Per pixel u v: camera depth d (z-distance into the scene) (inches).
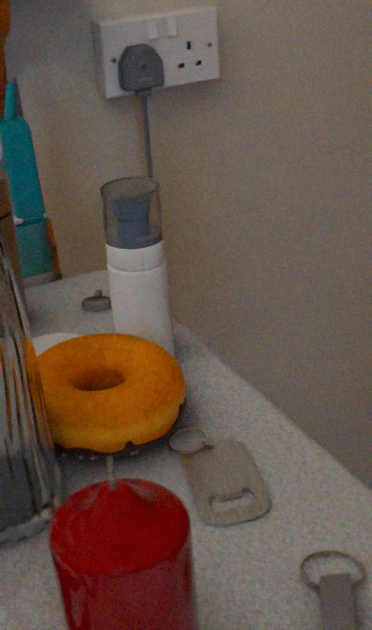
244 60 44.69
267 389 50.93
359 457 56.06
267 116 46.15
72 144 41.63
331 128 48.23
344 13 46.72
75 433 19.83
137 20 40.08
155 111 43.16
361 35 47.58
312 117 47.47
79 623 12.59
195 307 47.15
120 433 19.84
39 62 39.88
